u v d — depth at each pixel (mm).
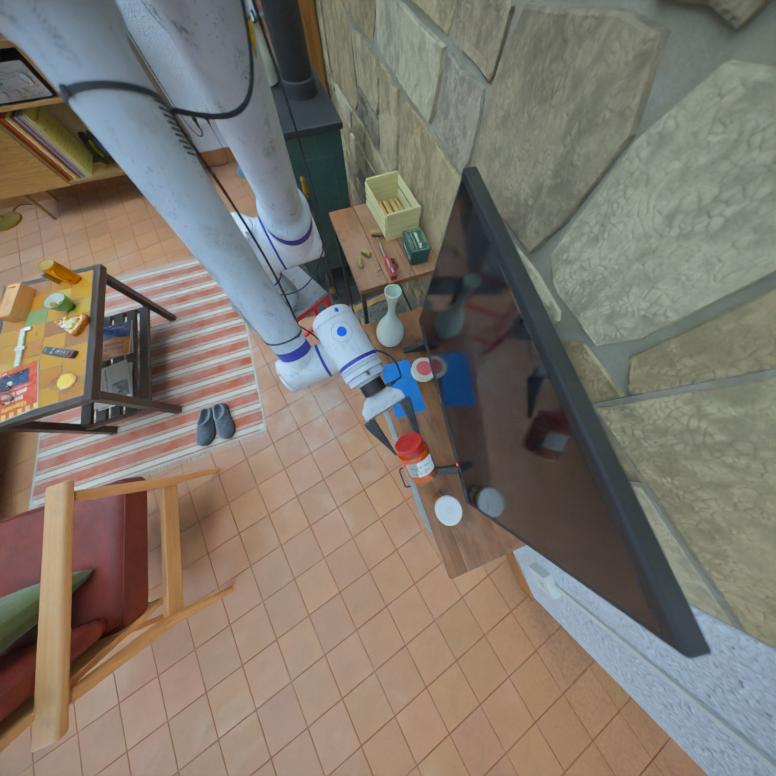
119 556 719
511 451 337
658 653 455
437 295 542
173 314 1485
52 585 546
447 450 689
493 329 331
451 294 460
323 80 1311
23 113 1347
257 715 896
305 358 451
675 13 217
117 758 859
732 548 295
